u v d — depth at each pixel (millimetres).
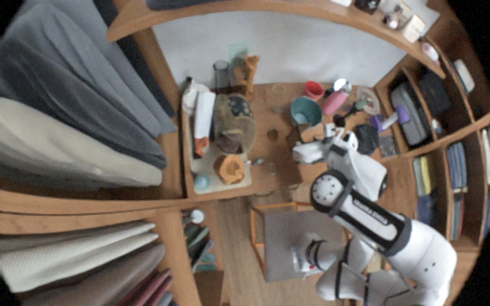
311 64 699
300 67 724
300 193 1578
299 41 549
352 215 239
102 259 183
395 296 138
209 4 185
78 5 107
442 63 293
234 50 586
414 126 597
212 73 712
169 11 181
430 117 444
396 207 755
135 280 254
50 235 122
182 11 188
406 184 673
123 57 319
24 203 52
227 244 1451
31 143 85
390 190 835
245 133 613
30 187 249
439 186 518
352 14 202
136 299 220
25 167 125
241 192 700
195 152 691
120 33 186
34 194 264
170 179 838
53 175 215
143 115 480
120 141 330
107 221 185
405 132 688
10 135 54
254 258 1416
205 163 724
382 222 188
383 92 831
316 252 509
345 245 407
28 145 80
